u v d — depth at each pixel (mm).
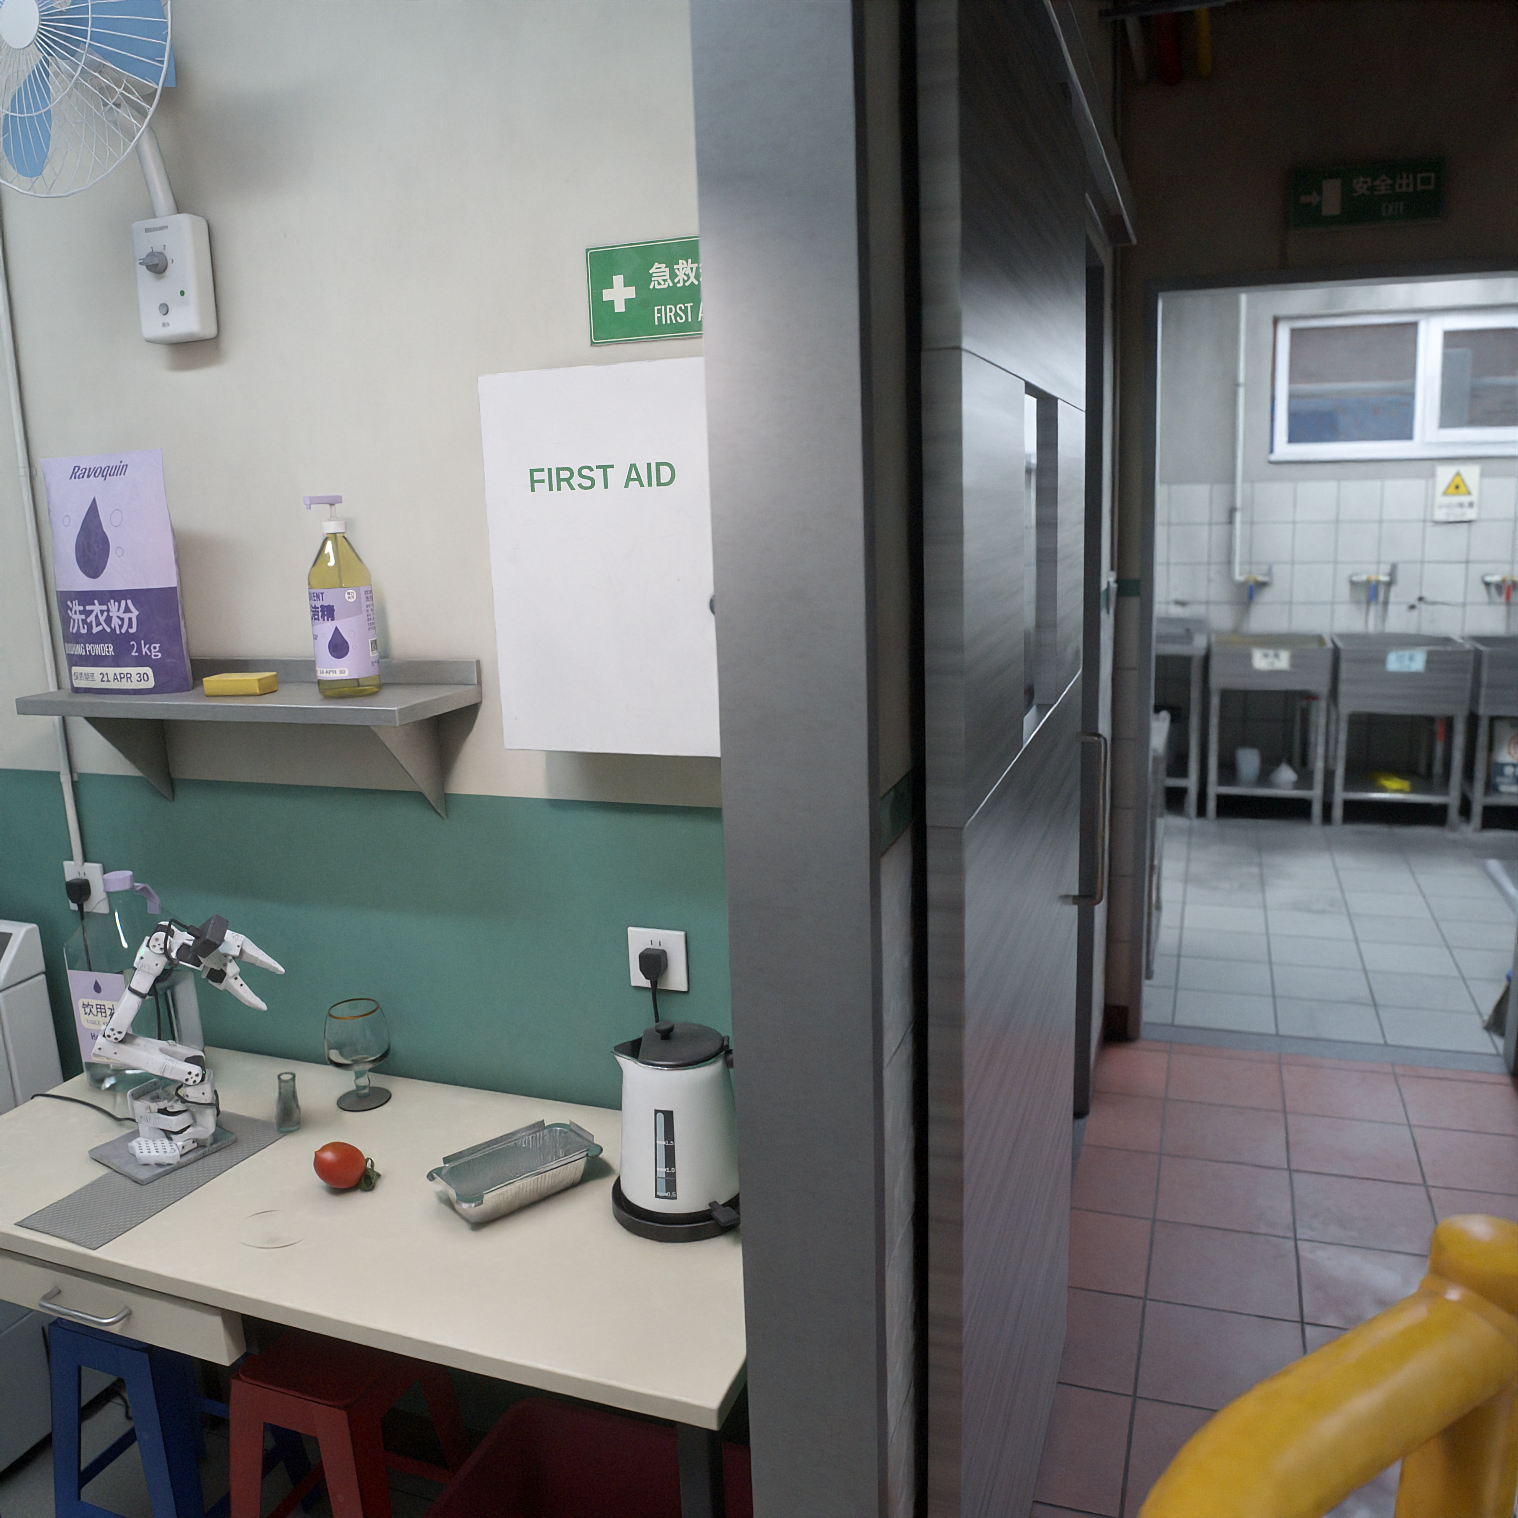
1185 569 6383
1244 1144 3070
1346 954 4274
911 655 1150
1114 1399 2216
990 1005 1329
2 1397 2055
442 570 1743
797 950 1061
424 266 1657
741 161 941
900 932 1151
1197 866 5335
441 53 1587
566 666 1534
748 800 1048
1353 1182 2874
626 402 1438
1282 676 5787
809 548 986
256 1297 1399
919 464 1154
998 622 1284
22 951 2085
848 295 935
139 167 1781
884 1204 1121
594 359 1602
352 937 1932
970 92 1064
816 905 1046
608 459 1460
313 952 1966
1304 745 6358
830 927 1046
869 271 960
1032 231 1427
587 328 1597
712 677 1471
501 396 1490
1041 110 1473
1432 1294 855
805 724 1017
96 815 2070
